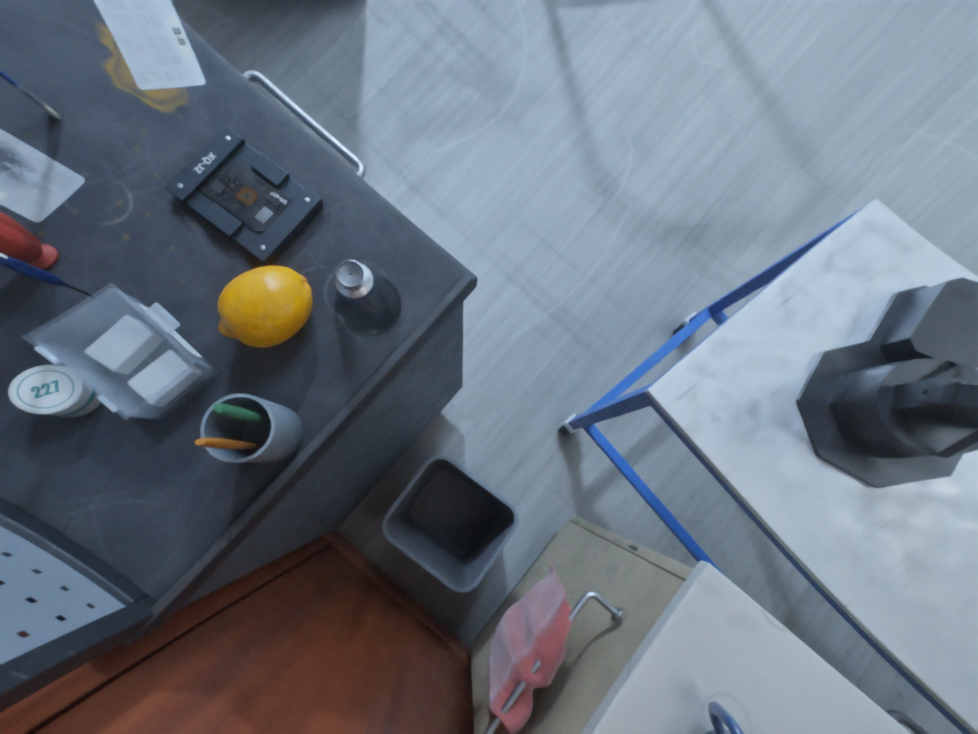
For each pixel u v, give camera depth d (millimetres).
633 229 1556
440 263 599
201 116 606
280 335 531
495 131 1575
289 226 578
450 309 597
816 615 1419
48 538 520
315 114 1544
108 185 587
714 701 554
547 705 729
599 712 590
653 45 1649
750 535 1439
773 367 796
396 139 1550
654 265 1543
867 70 1669
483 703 944
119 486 541
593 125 1599
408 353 577
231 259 584
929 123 1652
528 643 738
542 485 1423
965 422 701
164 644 602
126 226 582
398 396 724
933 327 761
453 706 1004
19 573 481
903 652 745
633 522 1424
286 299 519
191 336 568
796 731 590
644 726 579
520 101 1595
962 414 673
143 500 541
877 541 765
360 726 724
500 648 790
